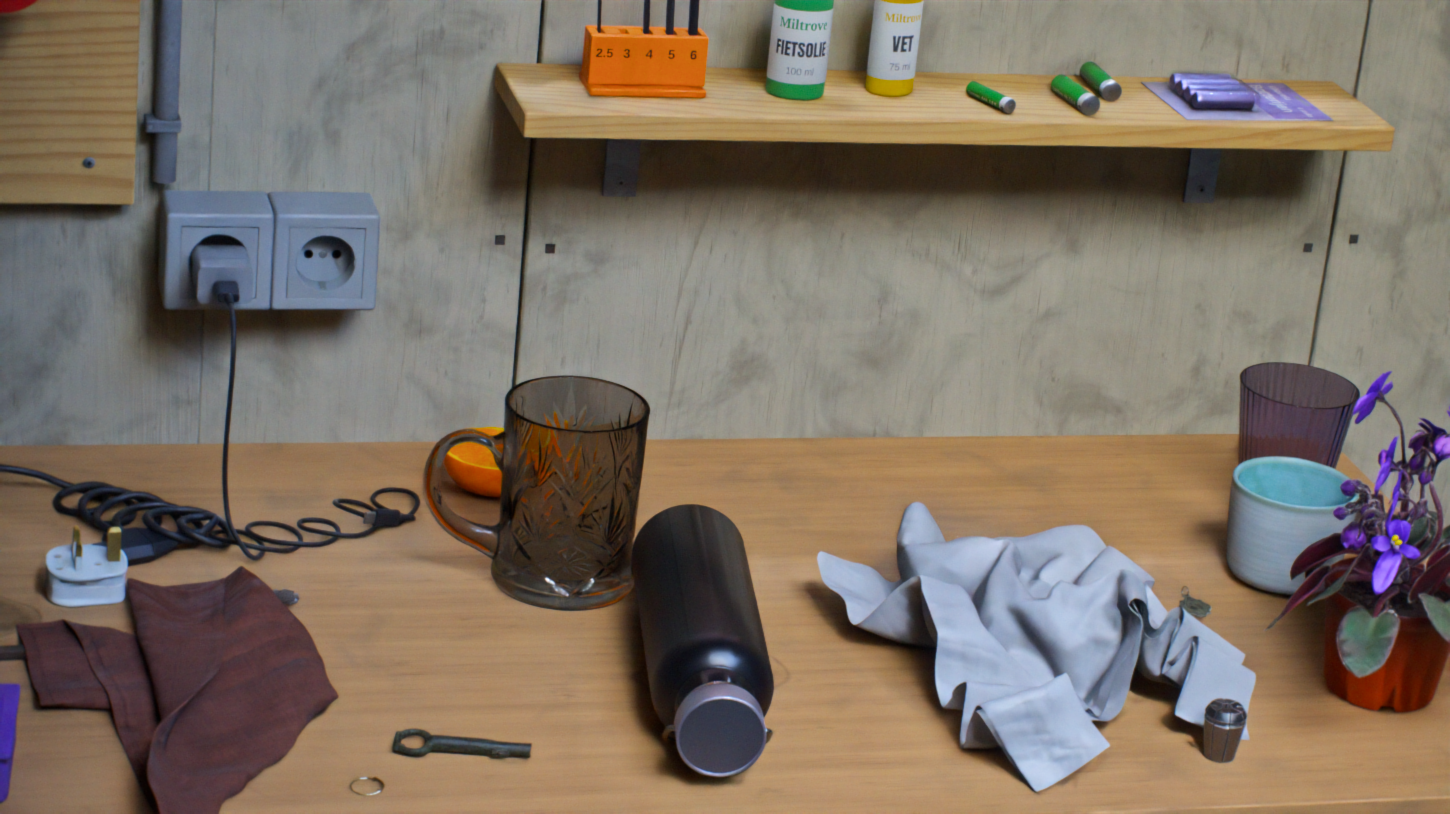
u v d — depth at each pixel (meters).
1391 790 2.002
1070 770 1.961
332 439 2.327
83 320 2.248
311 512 2.213
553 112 2.162
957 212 2.386
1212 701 2.012
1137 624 2.037
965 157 2.371
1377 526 2.116
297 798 1.860
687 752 1.904
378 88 2.240
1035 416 2.466
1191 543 2.313
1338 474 2.270
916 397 2.434
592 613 2.115
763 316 2.377
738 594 2.006
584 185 2.305
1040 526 2.314
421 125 2.258
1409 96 2.445
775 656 2.085
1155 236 2.435
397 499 2.247
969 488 2.363
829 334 2.396
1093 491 2.381
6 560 2.100
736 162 2.327
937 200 2.378
